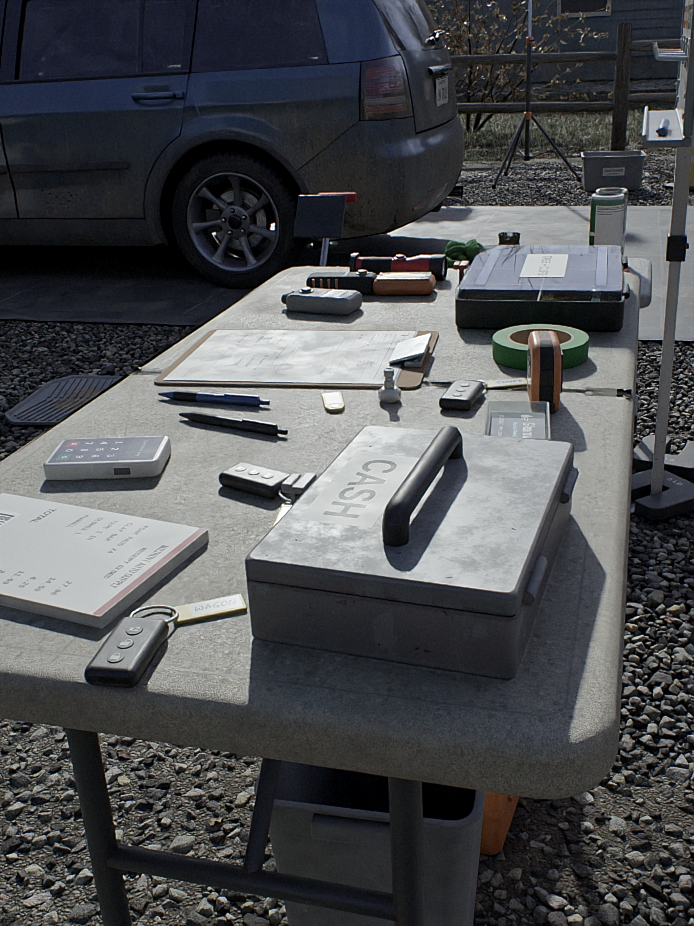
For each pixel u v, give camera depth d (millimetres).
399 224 4678
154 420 1076
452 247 2990
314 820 1000
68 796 1626
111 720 639
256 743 614
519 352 1171
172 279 5108
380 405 1088
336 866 1041
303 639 659
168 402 1128
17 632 697
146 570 749
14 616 717
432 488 738
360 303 1464
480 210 6601
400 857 818
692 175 7011
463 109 9087
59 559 772
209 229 4818
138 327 4314
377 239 5845
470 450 801
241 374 1196
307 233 3131
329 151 4482
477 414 1049
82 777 881
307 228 3134
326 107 4410
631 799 1567
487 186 7647
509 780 573
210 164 4626
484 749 573
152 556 769
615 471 901
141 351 4006
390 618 629
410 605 621
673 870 1429
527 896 1397
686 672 1856
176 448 999
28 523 833
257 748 615
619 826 1509
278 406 1100
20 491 919
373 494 731
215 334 1364
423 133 4729
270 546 665
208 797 1612
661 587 2148
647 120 1904
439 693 611
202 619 700
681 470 2623
